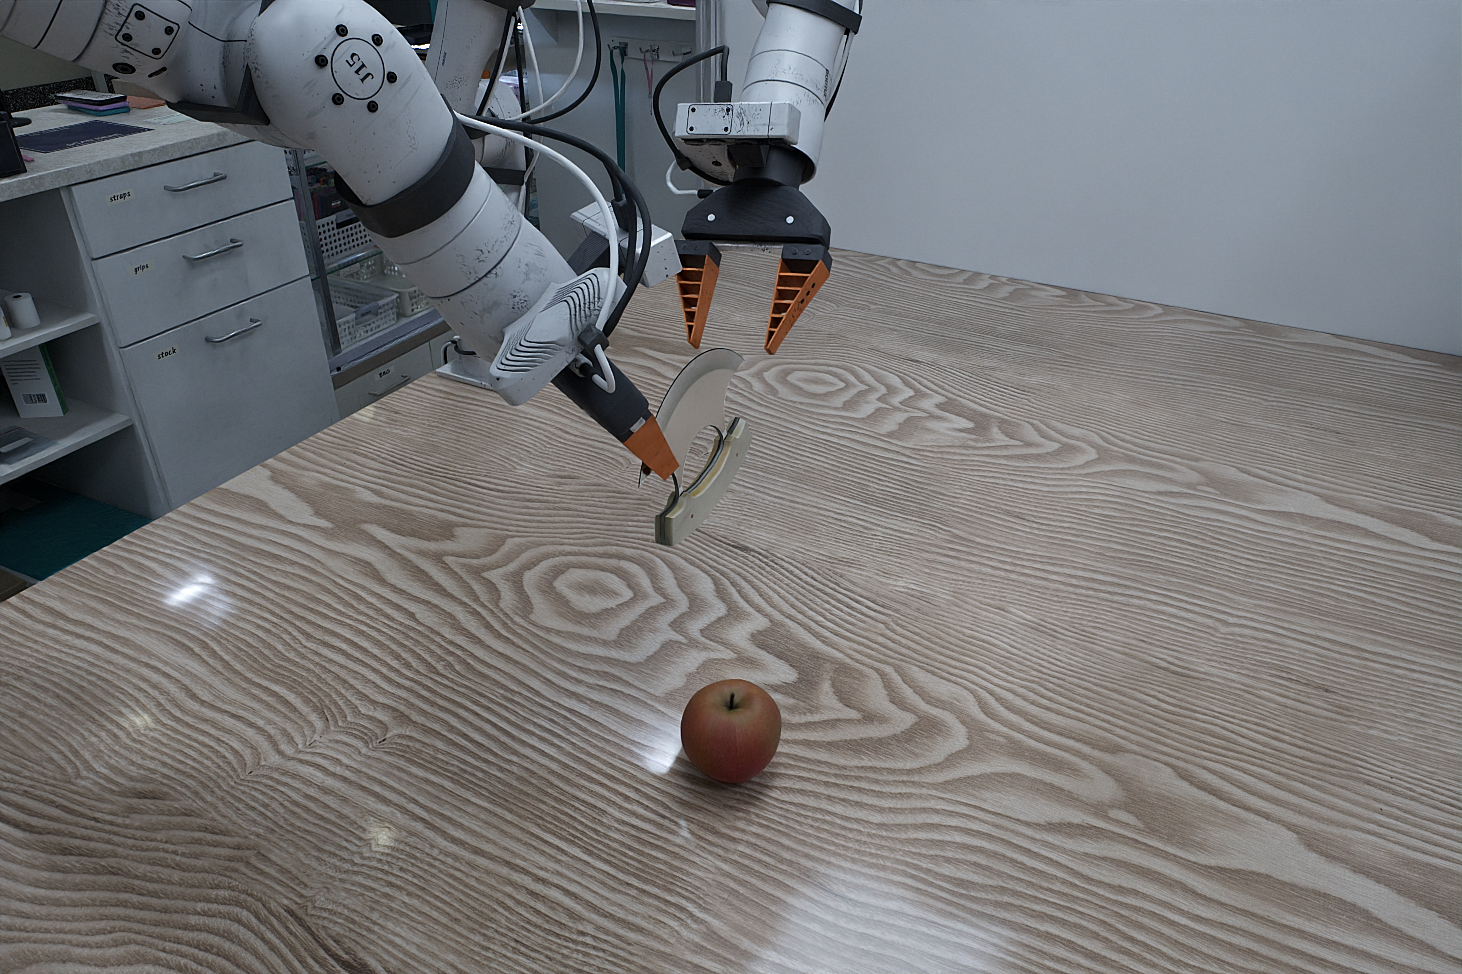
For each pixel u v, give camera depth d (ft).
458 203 1.703
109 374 6.935
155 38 1.368
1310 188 4.382
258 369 7.807
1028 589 2.946
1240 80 4.324
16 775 2.311
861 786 2.309
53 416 7.052
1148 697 2.567
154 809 2.232
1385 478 3.507
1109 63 4.529
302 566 3.005
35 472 8.086
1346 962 1.949
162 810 2.230
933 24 4.803
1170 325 4.665
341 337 9.400
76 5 1.297
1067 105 4.688
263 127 1.577
